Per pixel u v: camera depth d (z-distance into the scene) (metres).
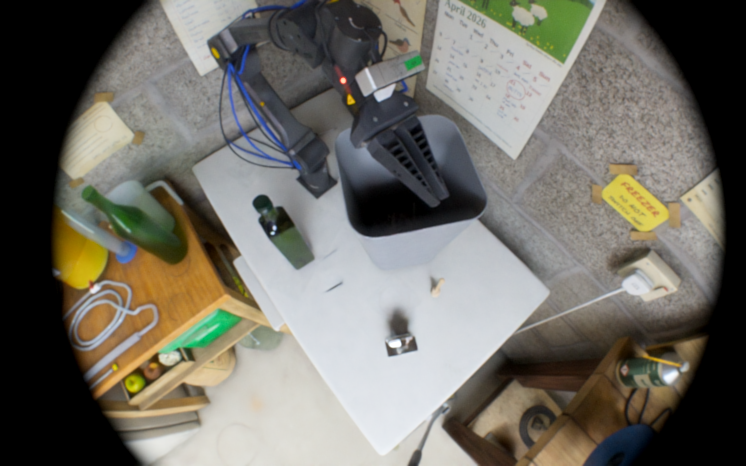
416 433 1.279
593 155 0.496
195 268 0.707
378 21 0.327
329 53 0.350
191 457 1.193
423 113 0.828
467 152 0.504
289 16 0.349
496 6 0.464
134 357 0.609
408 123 0.398
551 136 0.545
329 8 0.309
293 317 0.672
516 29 0.464
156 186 0.810
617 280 0.607
